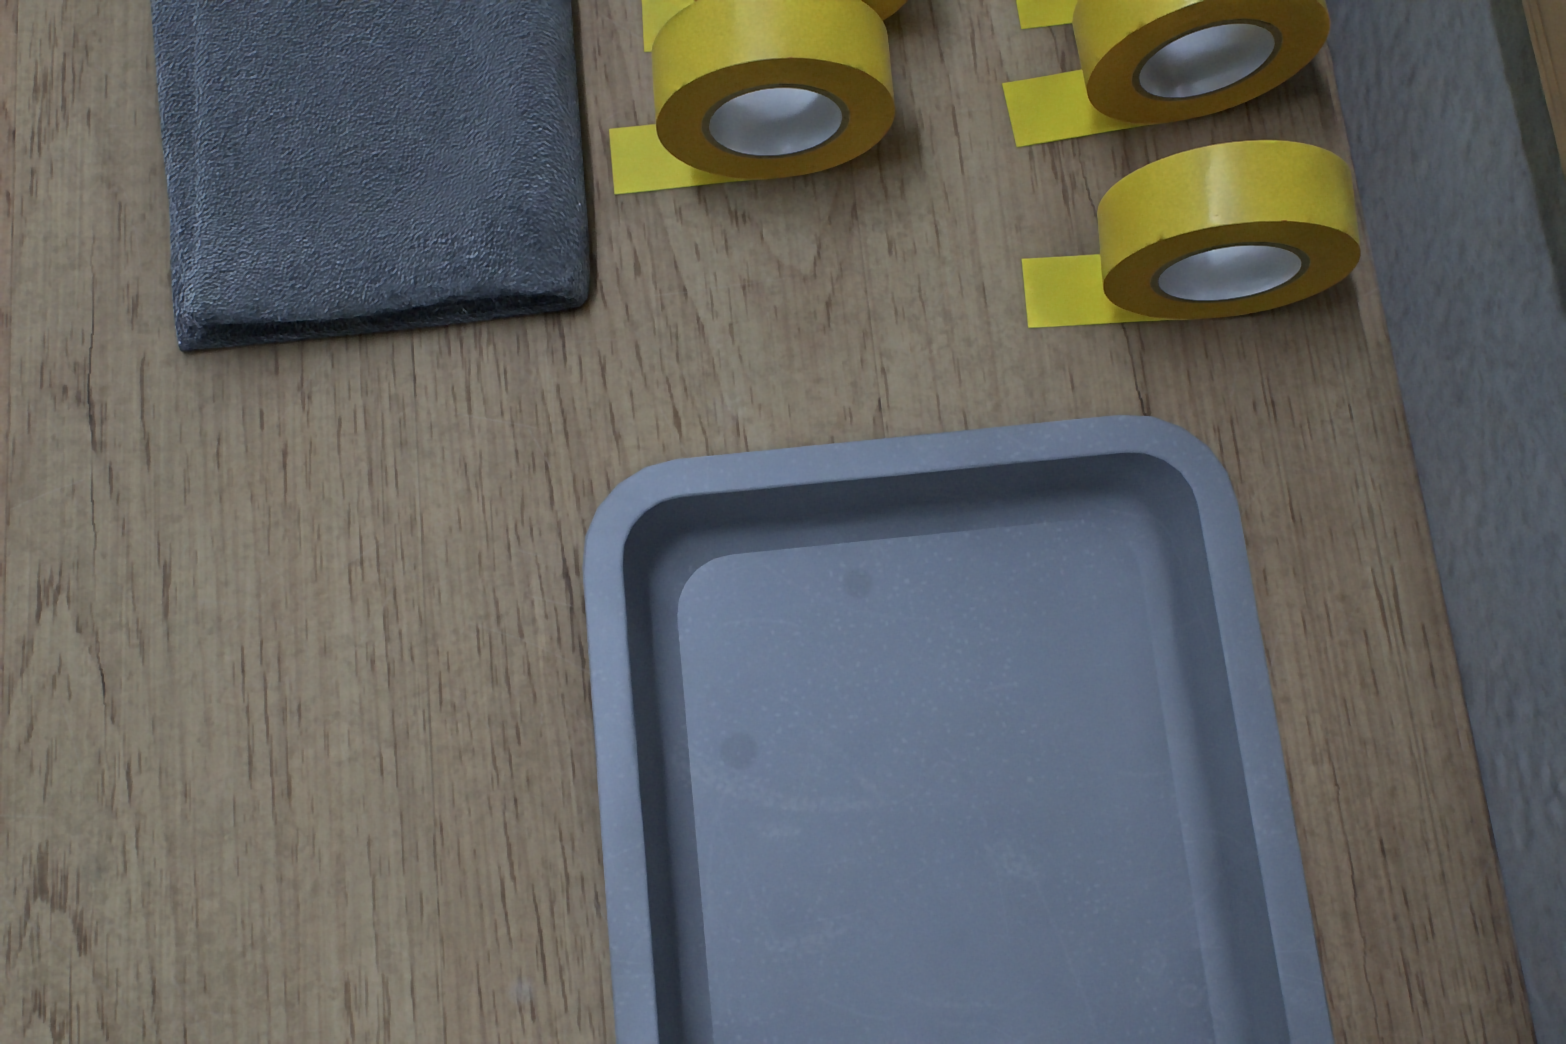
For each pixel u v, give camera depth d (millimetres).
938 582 417
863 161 452
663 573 416
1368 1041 391
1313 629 417
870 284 443
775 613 416
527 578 423
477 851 405
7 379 439
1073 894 397
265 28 451
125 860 406
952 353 437
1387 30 420
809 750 407
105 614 422
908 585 417
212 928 401
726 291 443
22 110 459
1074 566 418
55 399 437
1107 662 411
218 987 398
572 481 429
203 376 438
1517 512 375
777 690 411
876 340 438
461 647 418
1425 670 414
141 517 428
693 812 403
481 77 444
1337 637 416
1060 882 398
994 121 455
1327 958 396
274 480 430
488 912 401
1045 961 393
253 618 421
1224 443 430
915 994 391
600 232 447
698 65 391
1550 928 380
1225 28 437
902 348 438
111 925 402
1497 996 393
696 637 414
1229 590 389
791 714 409
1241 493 426
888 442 400
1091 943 394
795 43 385
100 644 420
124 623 421
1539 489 363
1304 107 454
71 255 448
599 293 443
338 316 427
